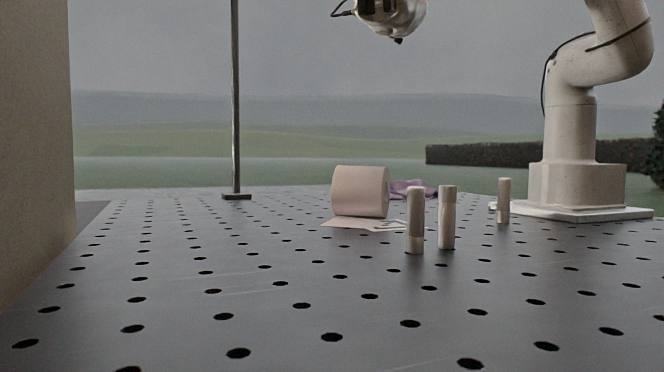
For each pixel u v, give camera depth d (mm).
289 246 460
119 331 236
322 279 338
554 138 720
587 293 314
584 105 694
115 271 357
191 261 392
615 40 595
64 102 613
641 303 288
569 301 291
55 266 371
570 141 703
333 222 623
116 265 376
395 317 260
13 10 407
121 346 218
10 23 398
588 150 701
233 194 937
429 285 325
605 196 693
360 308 275
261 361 203
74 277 339
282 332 237
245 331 238
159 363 200
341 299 292
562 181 693
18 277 403
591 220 639
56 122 563
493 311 271
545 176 713
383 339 229
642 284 332
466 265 385
